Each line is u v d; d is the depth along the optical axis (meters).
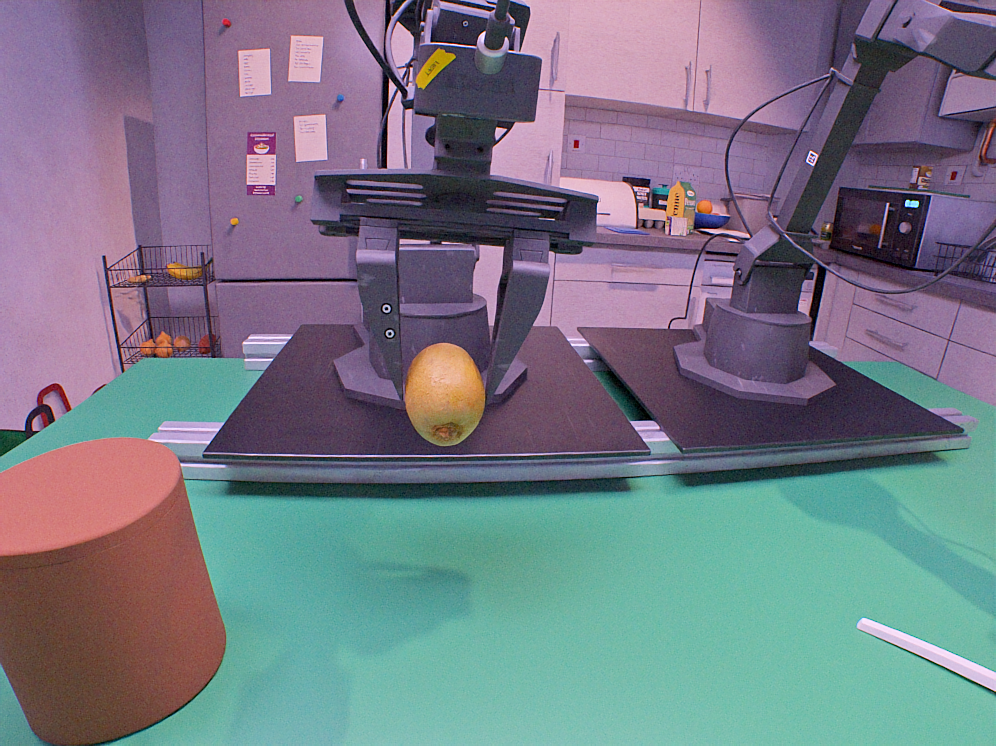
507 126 0.290
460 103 0.183
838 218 2.117
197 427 0.453
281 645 0.287
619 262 1.945
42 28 1.400
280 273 1.761
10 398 1.309
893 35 0.371
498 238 0.302
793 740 0.237
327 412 0.489
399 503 0.440
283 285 1.776
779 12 1.905
